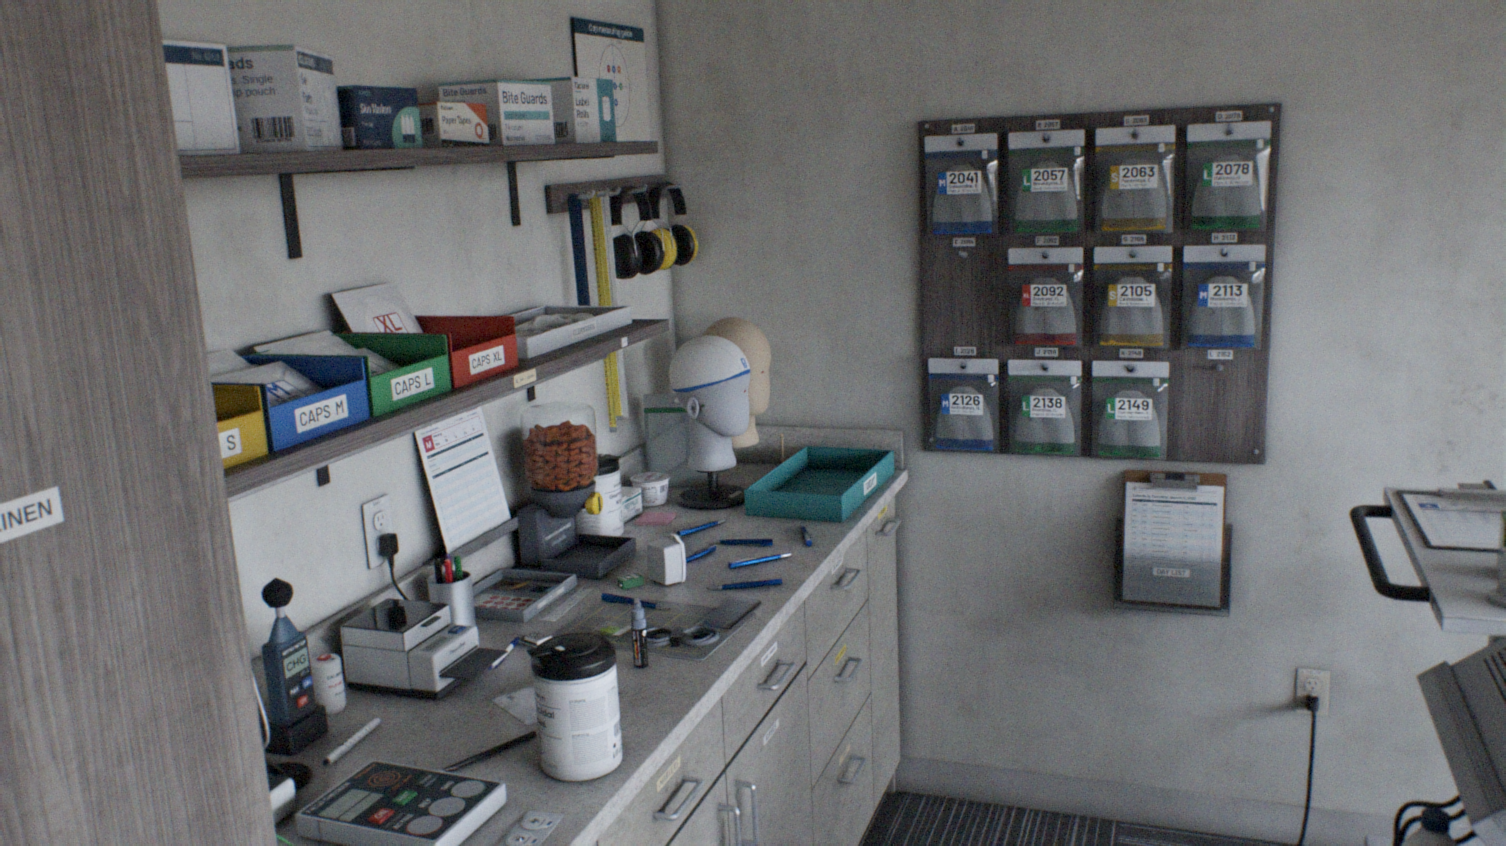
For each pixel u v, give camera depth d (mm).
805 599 2464
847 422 3175
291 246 1894
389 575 2160
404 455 2190
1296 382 2794
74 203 837
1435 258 2647
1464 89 2561
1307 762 2973
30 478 812
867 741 2970
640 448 3060
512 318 2059
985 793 3270
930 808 3258
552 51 2631
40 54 809
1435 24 2553
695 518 2800
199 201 1727
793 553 2531
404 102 1869
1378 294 2699
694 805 1949
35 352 813
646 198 2928
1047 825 3154
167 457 919
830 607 2634
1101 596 3053
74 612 848
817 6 2968
